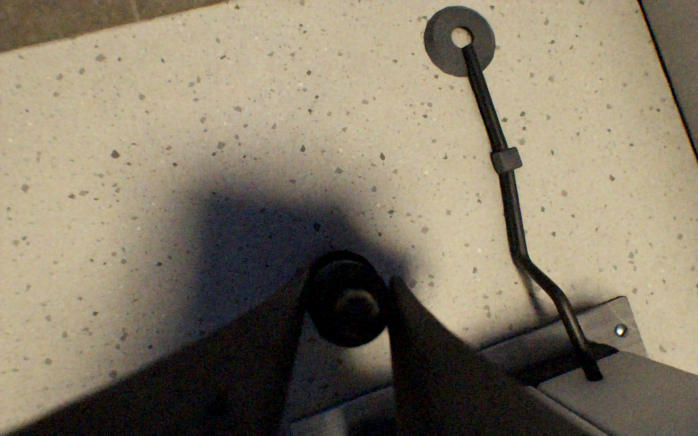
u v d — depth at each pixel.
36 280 0.156
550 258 0.181
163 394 0.054
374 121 0.178
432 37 0.181
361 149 0.176
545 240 0.182
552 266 0.181
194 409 0.052
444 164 0.180
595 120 0.190
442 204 0.178
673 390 0.126
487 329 0.175
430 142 0.180
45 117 0.162
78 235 0.160
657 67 0.196
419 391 0.063
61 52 0.165
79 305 0.157
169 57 0.170
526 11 0.191
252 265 0.166
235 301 0.164
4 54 0.163
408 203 0.176
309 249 0.169
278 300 0.085
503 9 0.190
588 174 0.187
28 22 0.876
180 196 0.165
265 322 0.075
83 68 0.166
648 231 0.188
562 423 0.057
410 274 0.173
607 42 0.194
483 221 0.179
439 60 0.181
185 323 0.161
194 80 0.170
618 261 0.185
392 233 0.174
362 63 0.179
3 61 0.162
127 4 0.904
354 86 0.178
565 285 0.181
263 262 0.167
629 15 0.197
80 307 0.157
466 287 0.176
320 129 0.175
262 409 0.055
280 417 0.069
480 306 0.176
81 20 0.890
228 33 0.174
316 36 0.178
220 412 0.051
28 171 0.160
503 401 0.060
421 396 0.062
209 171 0.168
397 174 0.177
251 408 0.054
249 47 0.174
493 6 0.189
